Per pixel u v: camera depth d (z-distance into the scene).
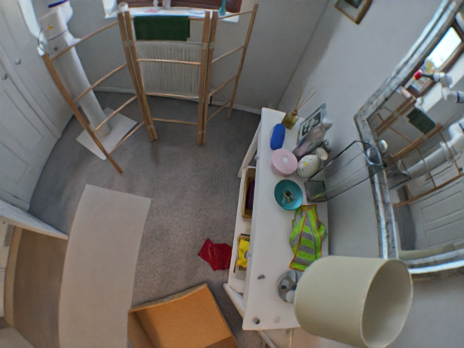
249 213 1.268
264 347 0.994
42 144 1.209
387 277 0.274
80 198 1.261
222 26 1.154
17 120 0.826
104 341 0.793
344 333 0.192
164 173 1.506
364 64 0.564
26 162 1.022
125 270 1.107
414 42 0.288
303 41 1.160
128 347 0.828
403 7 0.275
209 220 1.401
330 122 0.567
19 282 0.735
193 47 1.260
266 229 0.639
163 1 1.008
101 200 1.294
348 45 0.666
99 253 1.112
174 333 0.963
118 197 1.336
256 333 1.050
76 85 0.955
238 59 1.424
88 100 1.132
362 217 0.524
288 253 0.610
